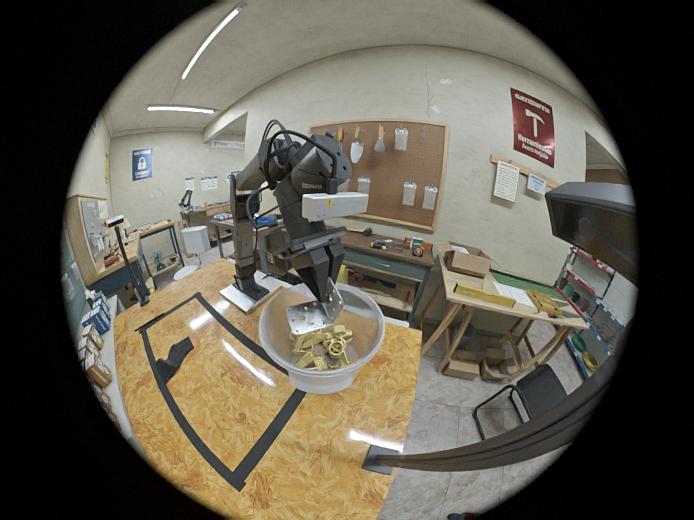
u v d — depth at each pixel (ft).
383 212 4.320
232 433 0.513
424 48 1.821
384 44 2.086
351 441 0.651
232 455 0.360
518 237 2.956
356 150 3.586
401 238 4.459
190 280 1.973
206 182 8.503
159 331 0.973
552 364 2.141
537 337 3.488
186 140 5.710
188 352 0.950
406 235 4.369
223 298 1.798
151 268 4.573
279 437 0.604
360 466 0.476
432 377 3.174
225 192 10.343
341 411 0.866
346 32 1.690
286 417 0.759
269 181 0.737
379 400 0.958
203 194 8.605
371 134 3.598
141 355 0.602
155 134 3.465
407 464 0.251
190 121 4.740
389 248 3.736
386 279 5.121
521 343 3.510
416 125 3.067
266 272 4.735
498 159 2.469
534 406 0.816
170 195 6.202
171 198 6.337
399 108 3.073
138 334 0.761
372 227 4.693
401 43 1.916
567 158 1.307
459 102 2.365
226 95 3.887
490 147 2.539
